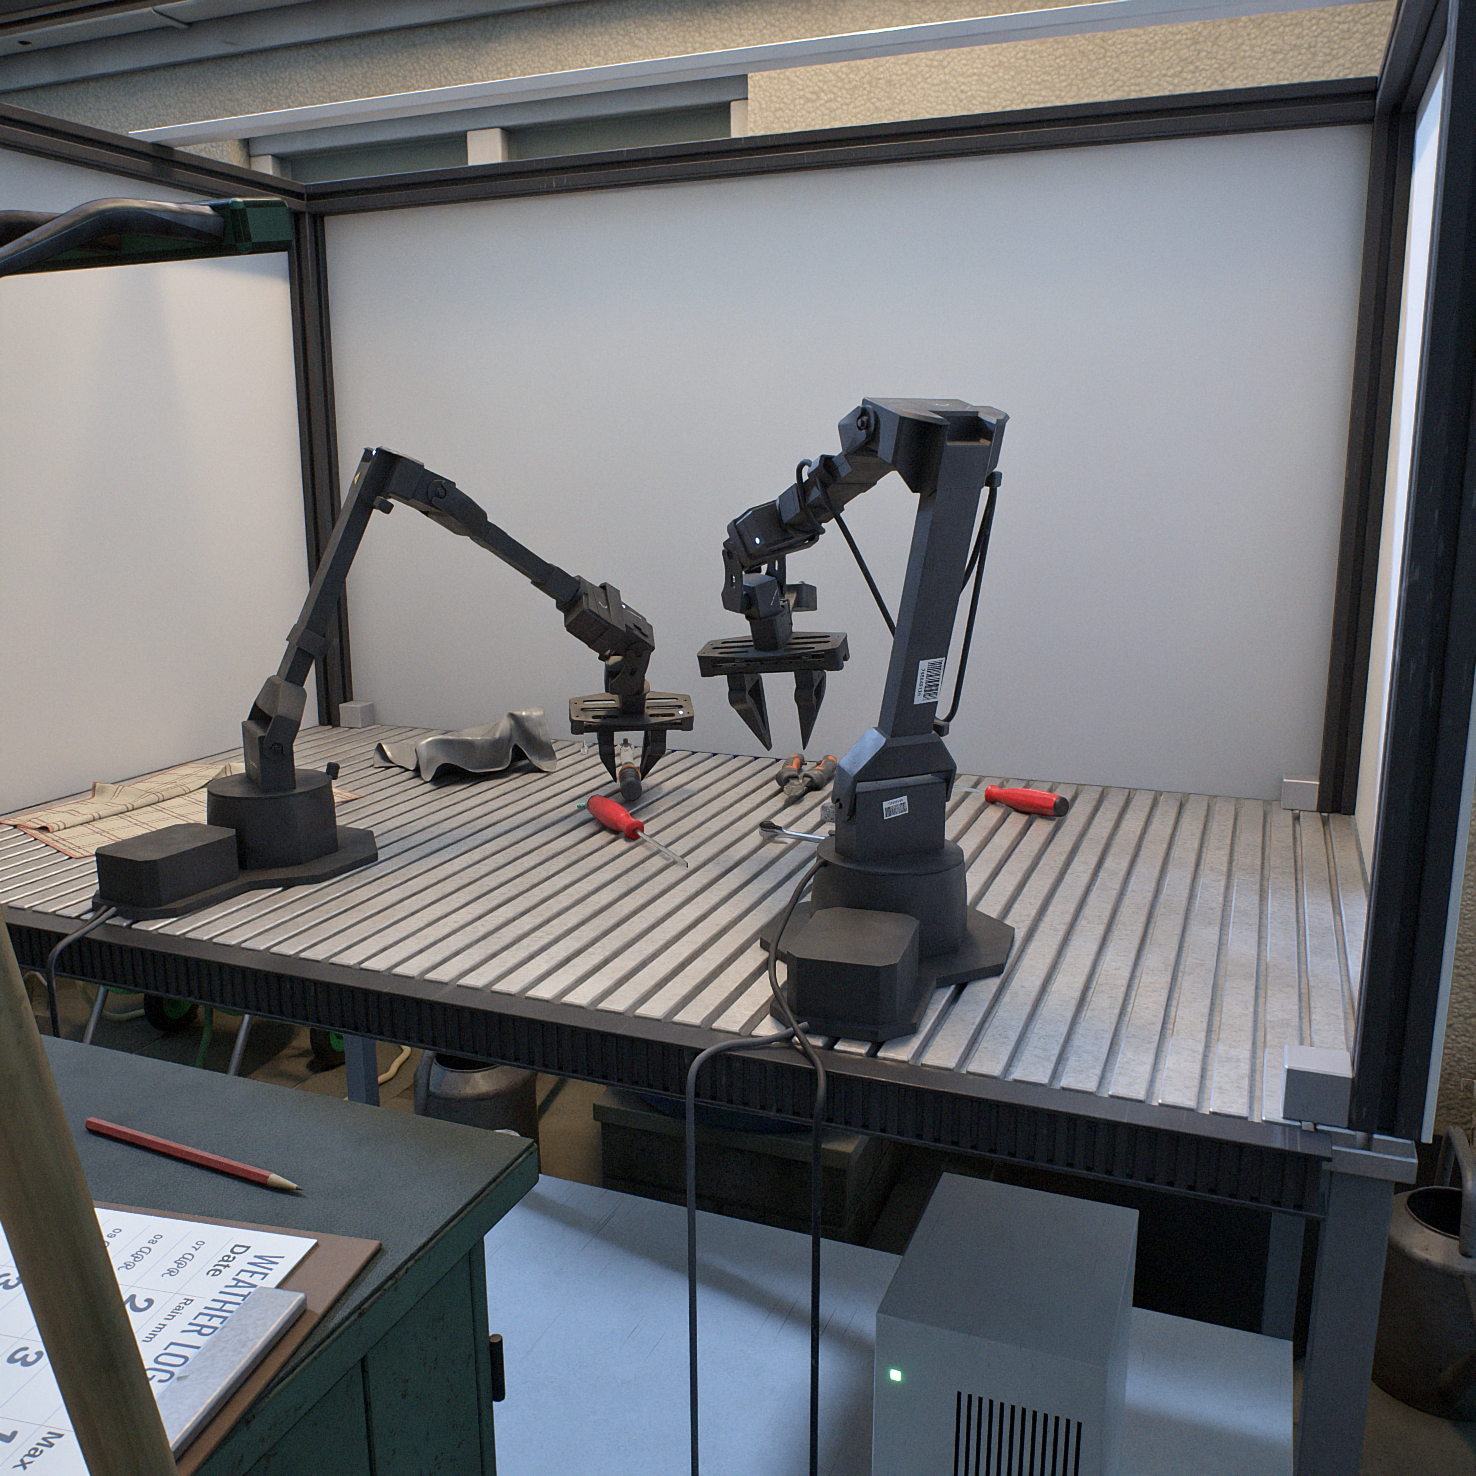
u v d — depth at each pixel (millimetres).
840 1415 1530
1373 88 1367
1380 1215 816
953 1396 1222
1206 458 1537
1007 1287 1274
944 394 1638
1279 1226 1629
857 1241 2193
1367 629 1470
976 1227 1375
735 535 1214
